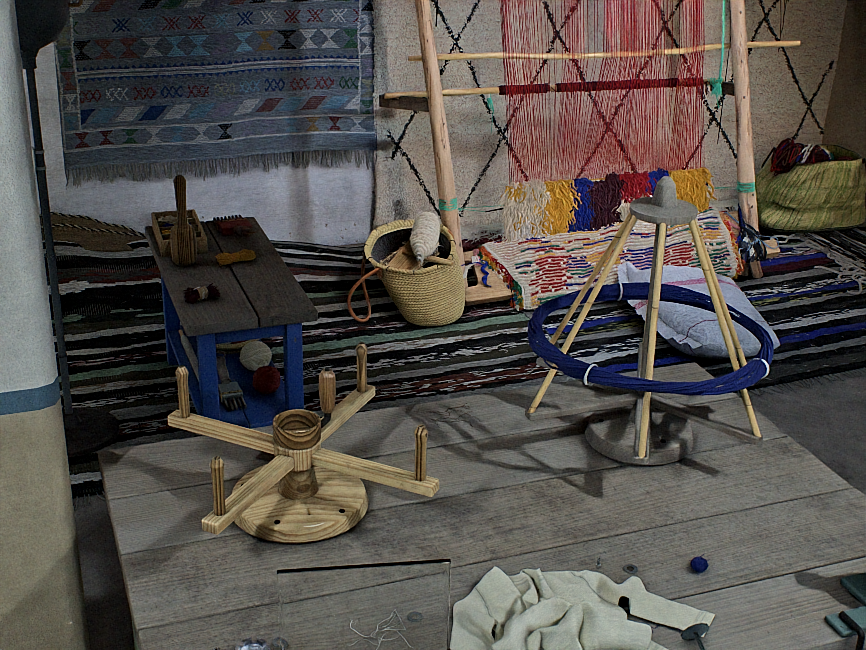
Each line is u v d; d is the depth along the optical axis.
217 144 4.541
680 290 2.059
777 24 5.192
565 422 2.049
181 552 1.674
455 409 2.082
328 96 4.641
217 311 3.140
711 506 1.816
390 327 4.179
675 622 1.550
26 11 2.845
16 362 1.636
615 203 4.474
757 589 1.627
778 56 5.258
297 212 4.810
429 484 1.658
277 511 1.726
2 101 1.495
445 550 1.694
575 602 1.554
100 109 4.359
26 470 1.704
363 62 4.620
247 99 4.525
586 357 3.994
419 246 4.070
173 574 1.627
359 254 4.827
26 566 1.764
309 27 4.508
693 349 3.924
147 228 3.715
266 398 3.413
